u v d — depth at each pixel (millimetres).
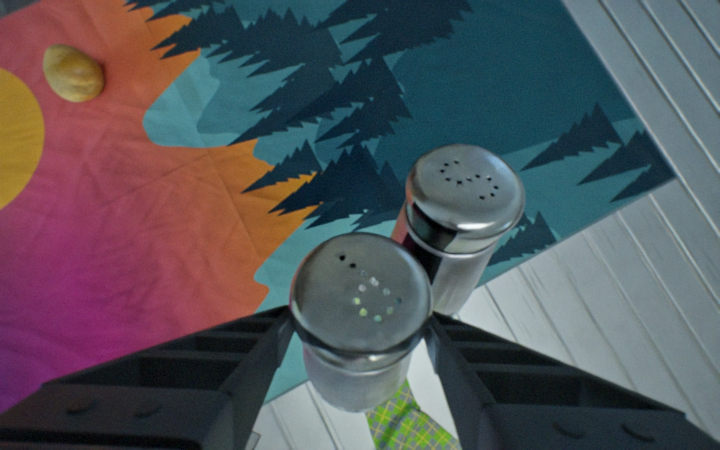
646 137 520
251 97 528
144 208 505
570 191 509
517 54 537
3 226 502
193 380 81
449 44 539
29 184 510
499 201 130
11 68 533
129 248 498
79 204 506
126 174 512
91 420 57
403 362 129
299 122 522
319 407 483
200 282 492
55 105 526
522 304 489
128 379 79
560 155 516
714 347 482
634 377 476
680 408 471
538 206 506
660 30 548
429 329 109
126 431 54
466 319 486
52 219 503
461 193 132
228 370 80
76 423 56
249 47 538
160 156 516
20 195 508
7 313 486
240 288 491
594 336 483
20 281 492
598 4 549
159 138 519
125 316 486
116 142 518
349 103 526
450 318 118
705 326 485
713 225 504
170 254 497
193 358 80
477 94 528
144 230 501
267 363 90
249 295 490
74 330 483
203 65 534
